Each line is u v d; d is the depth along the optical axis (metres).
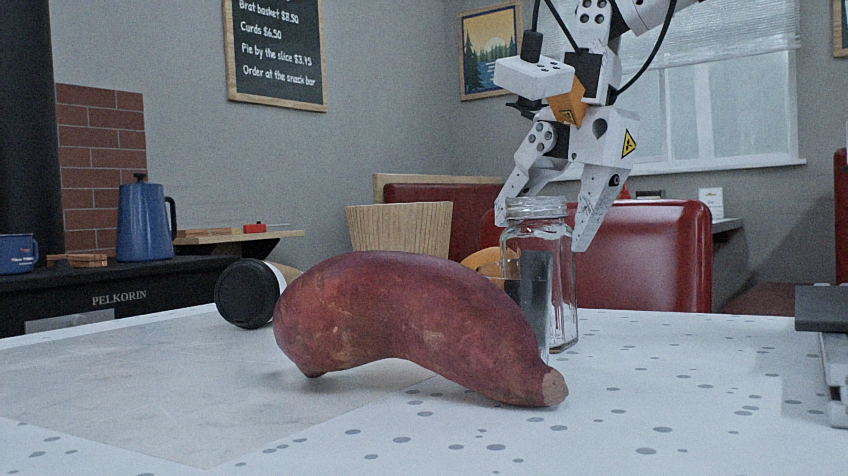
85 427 0.360
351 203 3.322
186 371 0.483
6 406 0.410
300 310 0.380
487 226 1.267
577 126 0.470
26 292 1.322
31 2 1.617
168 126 2.491
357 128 3.369
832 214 3.007
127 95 2.327
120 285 1.482
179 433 0.342
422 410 0.363
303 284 0.385
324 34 3.185
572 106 0.452
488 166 3.931
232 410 0.378
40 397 0.428
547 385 0.344
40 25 1.637
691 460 0.276
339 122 3.261
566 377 0.418
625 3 0.445
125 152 2.317
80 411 0.391
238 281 0.648
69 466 0.304
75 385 0.456
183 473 0.289
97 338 0.643
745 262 3.212
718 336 0.519
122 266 1.496
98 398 0.419
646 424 0.323
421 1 3.848
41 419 0.379
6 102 1.591
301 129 3.051
